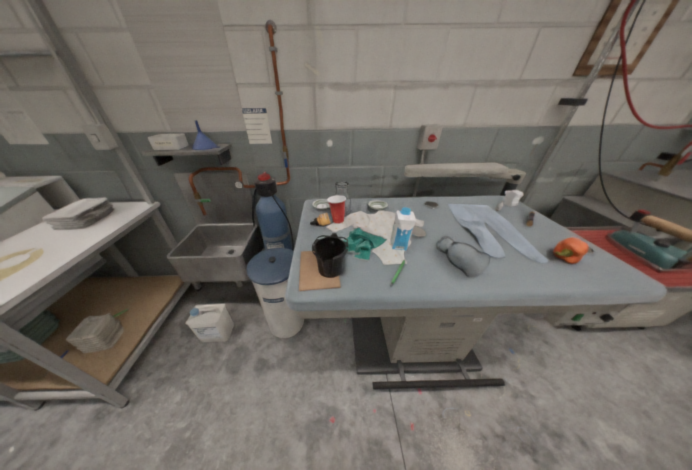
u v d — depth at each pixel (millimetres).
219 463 912
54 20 848
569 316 702
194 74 955
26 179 1150
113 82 968
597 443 950
